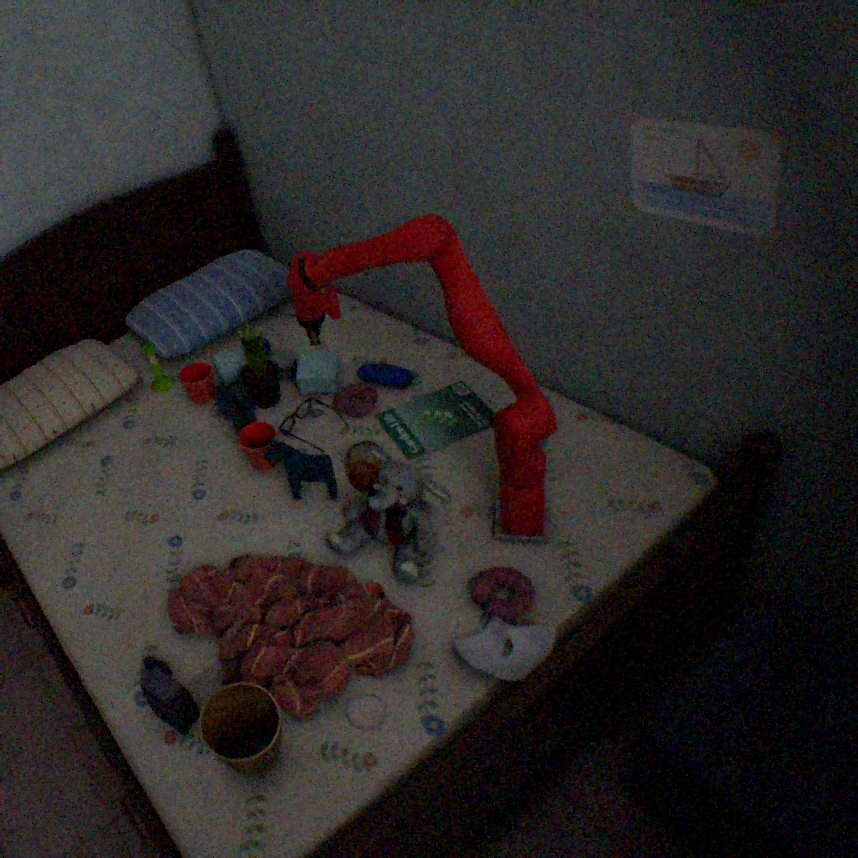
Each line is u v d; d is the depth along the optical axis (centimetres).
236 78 244.6
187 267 281.6
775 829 104.8
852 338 110.5
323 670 133.4
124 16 235.4
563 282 167.7
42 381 239.3
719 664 130.9
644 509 143.7
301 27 201.4
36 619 190.1
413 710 129.7
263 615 155.3
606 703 145.5
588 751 154.7
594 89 133.9
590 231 153.0
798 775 109.5
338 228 240.5
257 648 140.2
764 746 115.9
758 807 108.8
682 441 158.1
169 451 212.2
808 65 96.1
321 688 133.5
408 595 148.9
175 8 242.1
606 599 134.3
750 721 120.4
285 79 221.4
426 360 204.7
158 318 250.6
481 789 129.6
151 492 201.7
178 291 257.2
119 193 261.2
